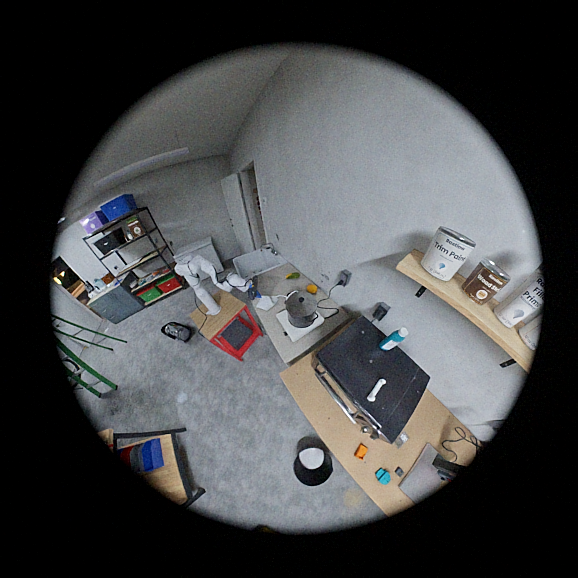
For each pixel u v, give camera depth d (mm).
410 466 197
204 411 916
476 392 212
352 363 425
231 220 2666
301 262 1221
